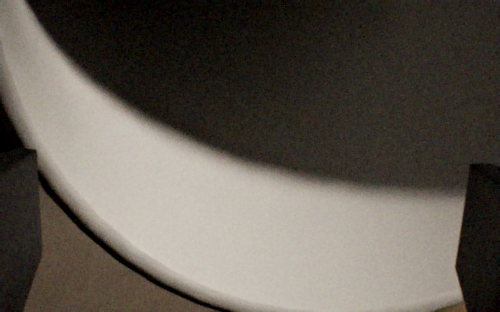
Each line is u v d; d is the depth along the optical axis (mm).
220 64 191
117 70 175
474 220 95
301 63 186
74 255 237
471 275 96
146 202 133
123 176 135
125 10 209
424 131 158
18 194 92
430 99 162
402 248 139
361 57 179
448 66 164
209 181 150
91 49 176
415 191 149
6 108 111
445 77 163
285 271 133
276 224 144
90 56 172
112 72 172
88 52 173
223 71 188
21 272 96
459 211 143
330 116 170
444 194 146
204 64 191
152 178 142
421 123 160
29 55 132
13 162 91
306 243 141
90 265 239
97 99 155
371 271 136
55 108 130
